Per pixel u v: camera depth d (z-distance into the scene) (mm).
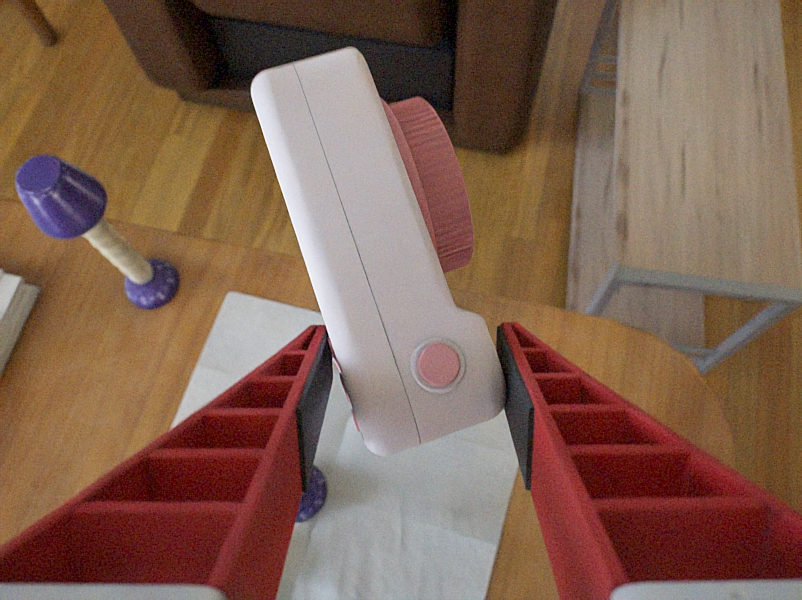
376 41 1282
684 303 1285
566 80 1521
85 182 397
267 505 94
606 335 500
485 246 1370
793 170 973
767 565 87
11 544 80
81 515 88
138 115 1540
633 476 101
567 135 1464
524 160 1445
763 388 1232
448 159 156
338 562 447
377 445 138
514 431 134
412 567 444
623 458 100
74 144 1517
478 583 438
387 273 141
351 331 138
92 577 91
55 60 1617
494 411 142
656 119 1018
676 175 979
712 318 1288
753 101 1023
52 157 383
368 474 468
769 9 1091
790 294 900
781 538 84
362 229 142
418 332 139
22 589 73
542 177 1426
